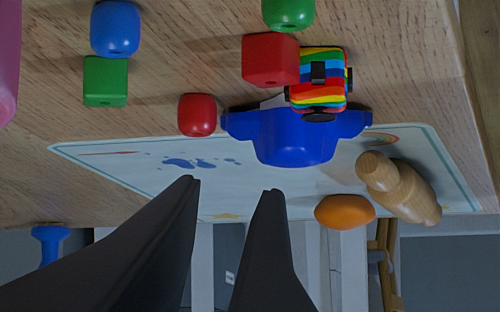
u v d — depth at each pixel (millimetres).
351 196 1212
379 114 910
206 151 1026
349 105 884
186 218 185
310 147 845
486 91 3865
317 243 1920
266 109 856
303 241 3687
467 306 5942
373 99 868
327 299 1911
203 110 845
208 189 1194
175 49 751
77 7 675
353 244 1885
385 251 4148
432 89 841
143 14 686
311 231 1923
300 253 3682
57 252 1410
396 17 691
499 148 4676
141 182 1160
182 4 670
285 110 838
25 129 959
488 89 3841
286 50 713
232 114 879
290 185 1173
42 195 1241
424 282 6008
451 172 1111
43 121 933
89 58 762
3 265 3352
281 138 839
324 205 1218
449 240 6018
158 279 173
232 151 1025
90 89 758
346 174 1121
